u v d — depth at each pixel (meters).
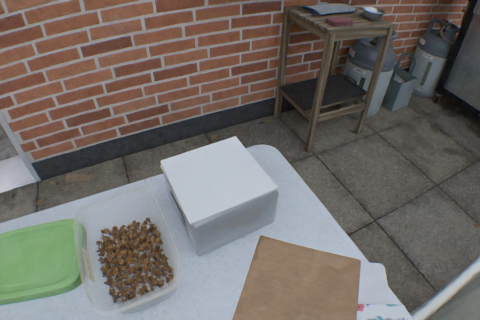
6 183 1.423
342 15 1.343
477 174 1.505
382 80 1.685
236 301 0.339
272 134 1.756
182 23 1.287
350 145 1.687
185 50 1.380
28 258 0.355
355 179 1.486
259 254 0.385
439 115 1.951
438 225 1.259
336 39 1.214
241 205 0.359
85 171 1.513
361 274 0.361
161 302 0.335
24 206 1.321
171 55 1.363
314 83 1.701
